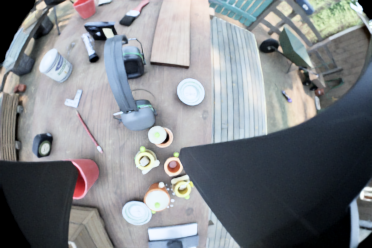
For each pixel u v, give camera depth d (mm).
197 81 368
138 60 243
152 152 322
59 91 230
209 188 53
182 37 365
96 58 272
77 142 256
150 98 339
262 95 1566
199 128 387
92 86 278
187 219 353
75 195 177
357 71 1062
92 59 266
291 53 1273
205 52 413
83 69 264
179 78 373
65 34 213
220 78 1340
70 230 116
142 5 319
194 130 381
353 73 1224
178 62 355
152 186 292
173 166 341
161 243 293
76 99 254
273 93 1664
